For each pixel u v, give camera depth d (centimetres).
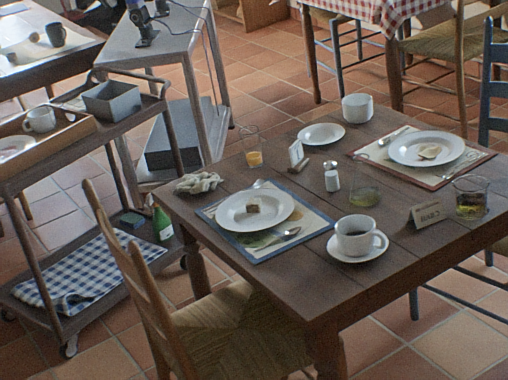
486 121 263.0
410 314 274.8
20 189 252.4
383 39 498.1
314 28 555.1
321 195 212.5
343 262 184.8
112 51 344.6
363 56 494.8
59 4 663.7
